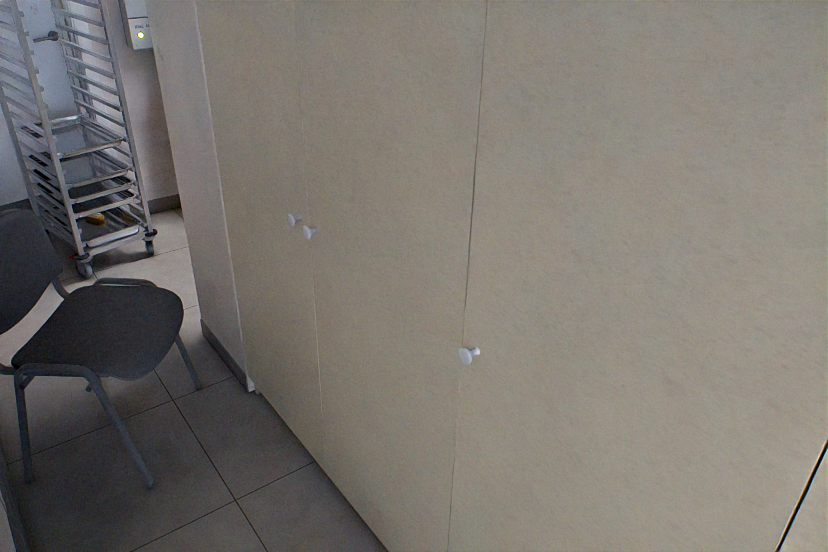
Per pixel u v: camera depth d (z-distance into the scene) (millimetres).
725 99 711
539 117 936
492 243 1105
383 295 1470
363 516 1984
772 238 714
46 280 2275
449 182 1152
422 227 1263
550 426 1123
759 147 697
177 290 3263
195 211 2482
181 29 2023
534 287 1052
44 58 3464
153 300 2315
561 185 941
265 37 1570
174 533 2050
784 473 786
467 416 1332
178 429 2438
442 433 1437
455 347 1293
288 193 1730
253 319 2293
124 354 2060
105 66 3503
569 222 949
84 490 2187
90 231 3466
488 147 1043
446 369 1345
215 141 2072
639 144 815
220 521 2092
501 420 1238
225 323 2602
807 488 781
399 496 1724
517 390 1169
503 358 1175
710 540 910
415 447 1564
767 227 715
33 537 2028
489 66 988
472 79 1026
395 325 1466
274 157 1735
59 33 3297
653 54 764
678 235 808
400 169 1265
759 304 749
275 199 1814
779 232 706
